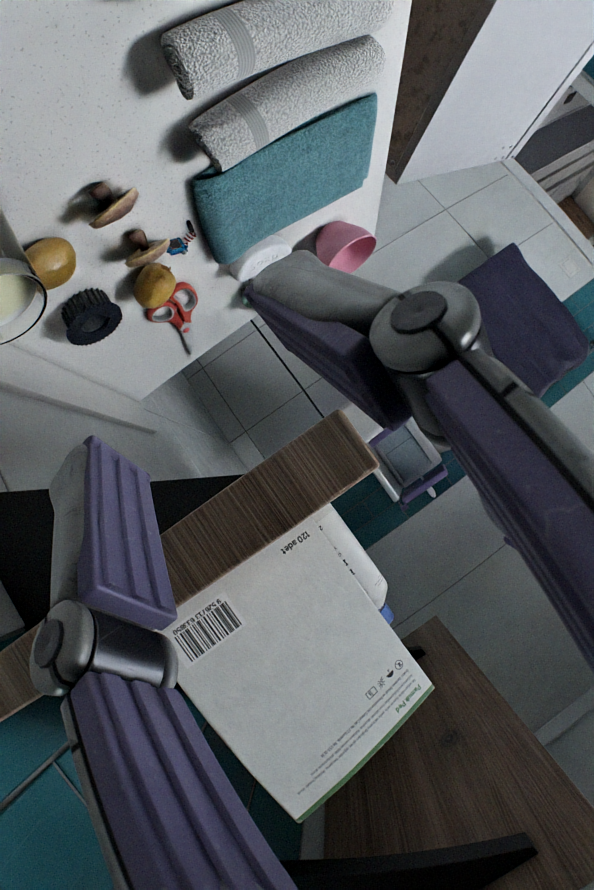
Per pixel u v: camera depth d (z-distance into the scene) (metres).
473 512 1.480
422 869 0.207
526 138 0.817
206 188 0.388
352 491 1.505
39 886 0.122
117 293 0.473
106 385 0.641
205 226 0.448
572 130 2.928
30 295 0.269
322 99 0.323
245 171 0.398
